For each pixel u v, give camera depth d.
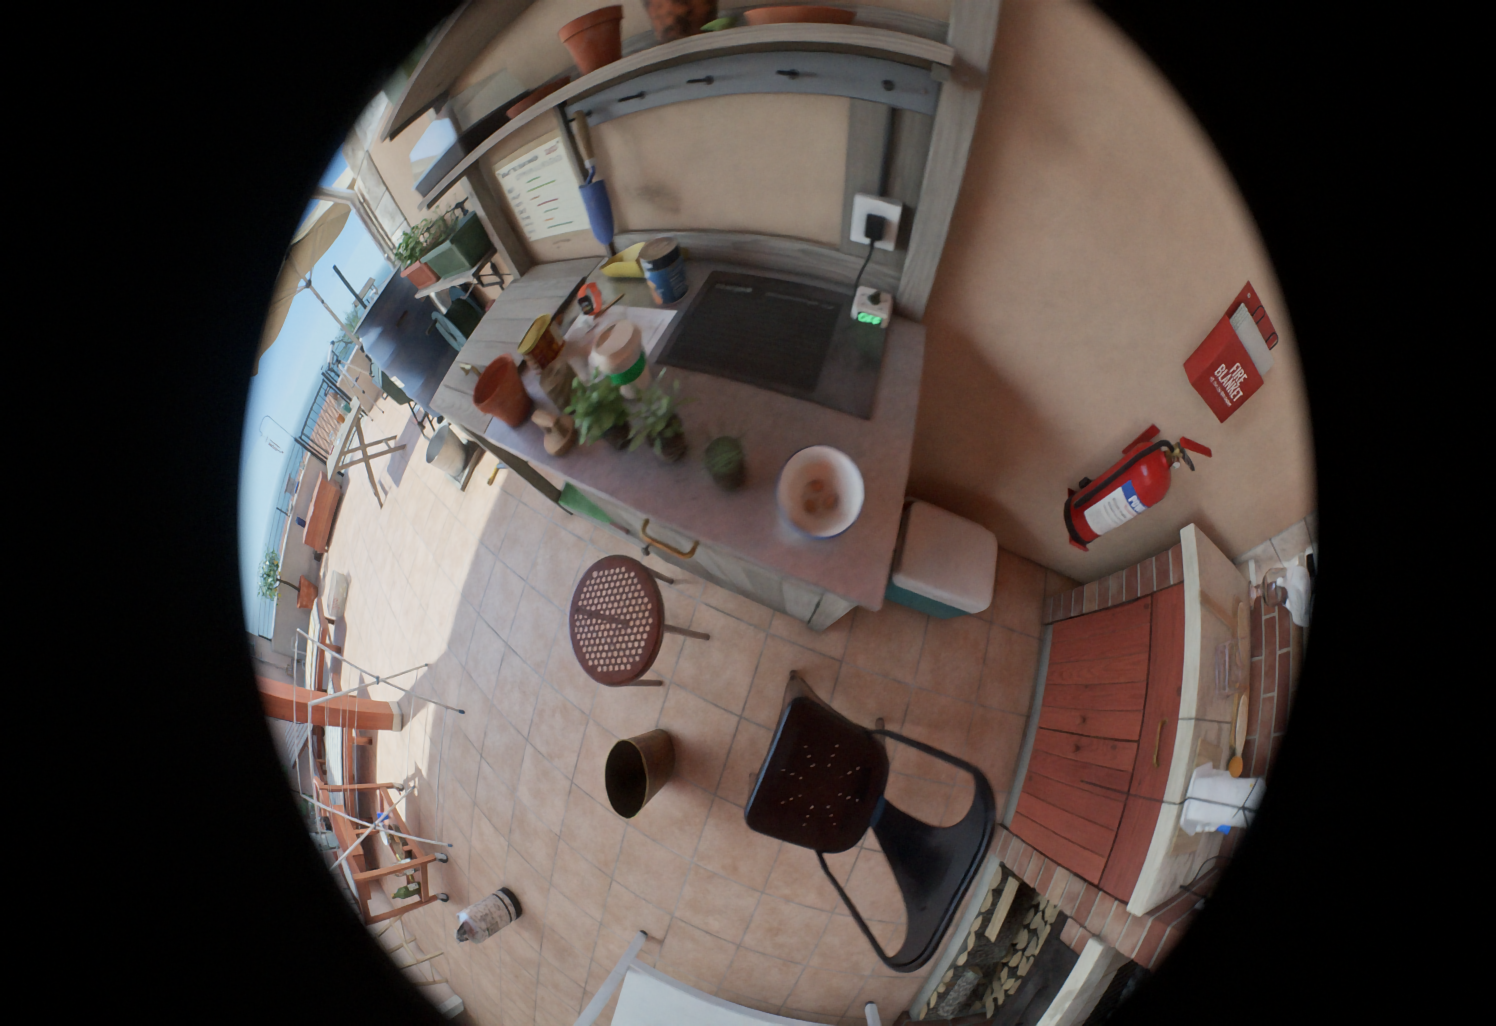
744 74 0.298
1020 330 0.545
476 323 1.091
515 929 0.714
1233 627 0.293
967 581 0.970
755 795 0.725
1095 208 0.255
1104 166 0.188
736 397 0.541
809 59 0.259
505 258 0.719
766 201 0.545
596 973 0.693
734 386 0.549
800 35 0.146
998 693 1.135
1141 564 0.662
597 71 0.180
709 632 1.292
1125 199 0.200
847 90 0.291
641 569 0.924
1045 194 0.300
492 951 0.583
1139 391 0.440
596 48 0.186
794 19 0.151
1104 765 0.558
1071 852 0.502
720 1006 0.564
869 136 0.349
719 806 1.066
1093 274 0.347
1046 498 0.928
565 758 1.116
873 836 0.994
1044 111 0.189
